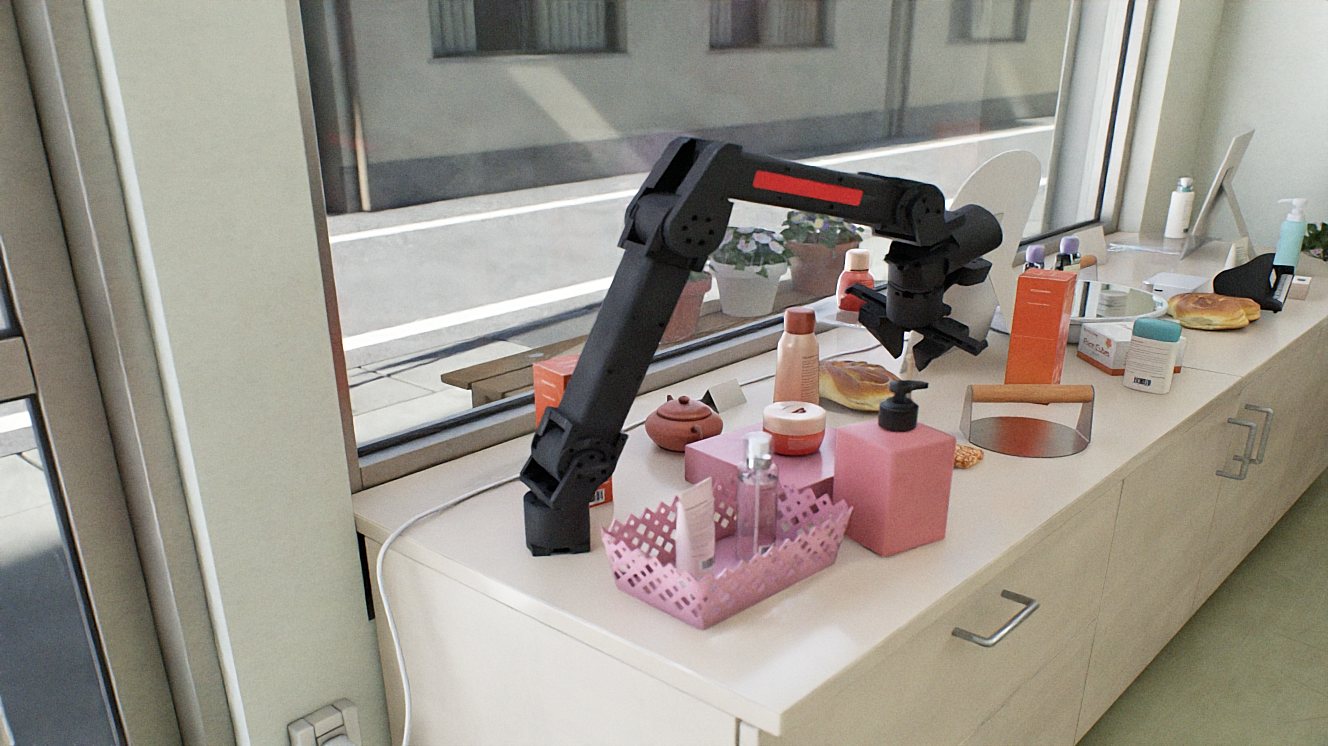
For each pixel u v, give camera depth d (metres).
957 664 1.052
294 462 1.033
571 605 0.921
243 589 1.030
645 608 0.914
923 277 1.089
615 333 0.956
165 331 0.909
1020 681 1.209
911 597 0.927
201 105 0.877
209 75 0.875
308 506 1.058
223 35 0.875
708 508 0.905
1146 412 1.367
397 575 1.084
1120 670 1.524
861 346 1.670
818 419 1.107
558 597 0.934
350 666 1.152
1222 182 2.230
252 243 0.942
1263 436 1.636
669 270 0.953
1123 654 1.512
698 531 0.897
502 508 1.112
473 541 1.040
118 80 0.826
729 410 1.394
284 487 1.032
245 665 1.054
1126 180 2.551
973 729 1.137
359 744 1.160
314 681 1.122
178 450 0.971
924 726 1.032
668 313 0.969
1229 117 2.633
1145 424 1.325
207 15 0.861
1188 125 2.617
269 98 0.917
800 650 0.849
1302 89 2.514
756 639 0.865
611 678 0.893
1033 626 1.190
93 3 0.812
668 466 1.215
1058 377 1.416
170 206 0.881
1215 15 2.548
